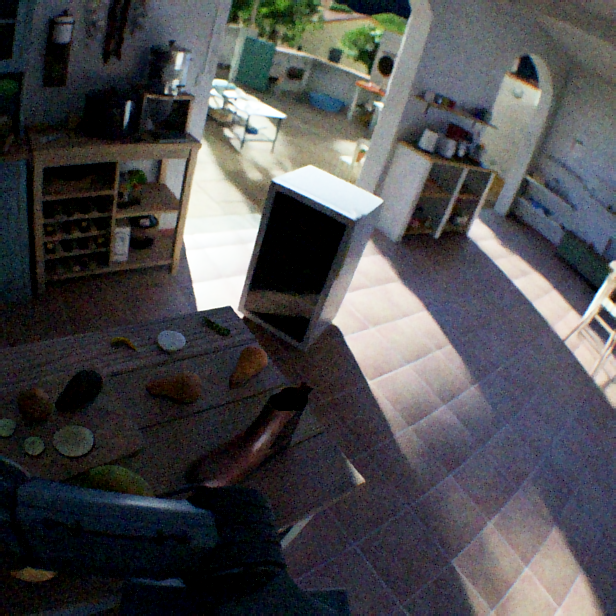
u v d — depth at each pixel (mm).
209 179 4107
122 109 1964
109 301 2424
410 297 3226
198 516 355
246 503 378
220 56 11341
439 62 3277
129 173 2508
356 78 8536
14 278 2124
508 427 2295
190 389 895
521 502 1836
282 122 6724
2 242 1964
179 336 1075
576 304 4169
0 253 1993
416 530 1657
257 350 1018
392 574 1466
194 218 3413
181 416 903
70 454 731
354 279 3231
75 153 1909
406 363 2585
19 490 287
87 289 2459
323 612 362
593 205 4877
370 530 1634
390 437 2084
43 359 921
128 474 659
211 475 751
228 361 1064
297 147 5693
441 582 1443
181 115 2338
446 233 4562
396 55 7458
